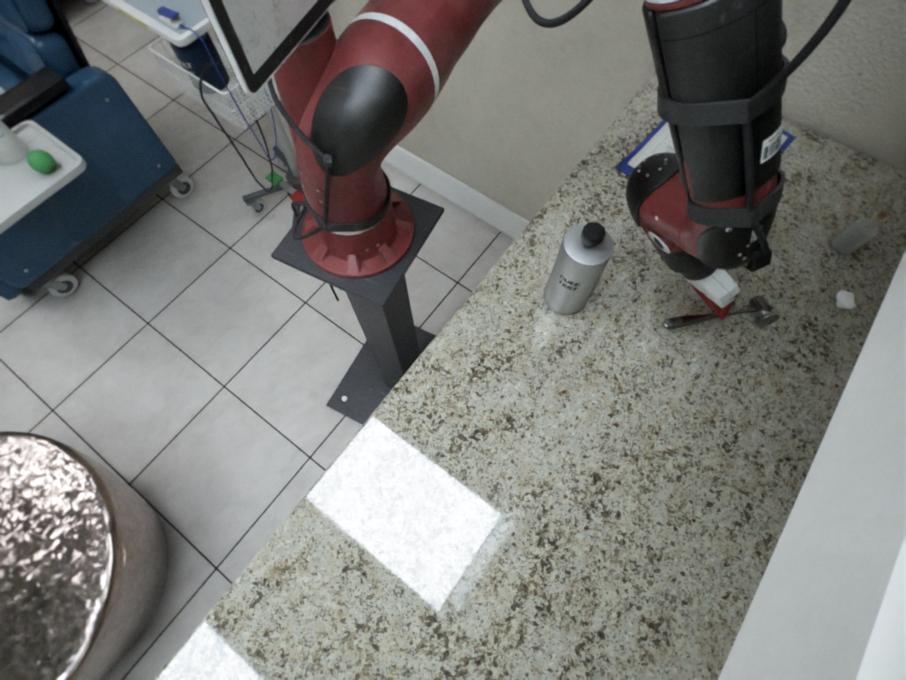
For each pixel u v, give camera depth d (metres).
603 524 0.697
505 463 0.732
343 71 0.544
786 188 0.938
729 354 0.801
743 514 0.701
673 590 0.663
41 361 1.777
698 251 0.533
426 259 1.946
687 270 0.692
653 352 0.803
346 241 0.812
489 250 1.962
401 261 0.871
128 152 1.727
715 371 0.789
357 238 0.807
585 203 0.926
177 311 1.857
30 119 1.440
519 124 1.499
